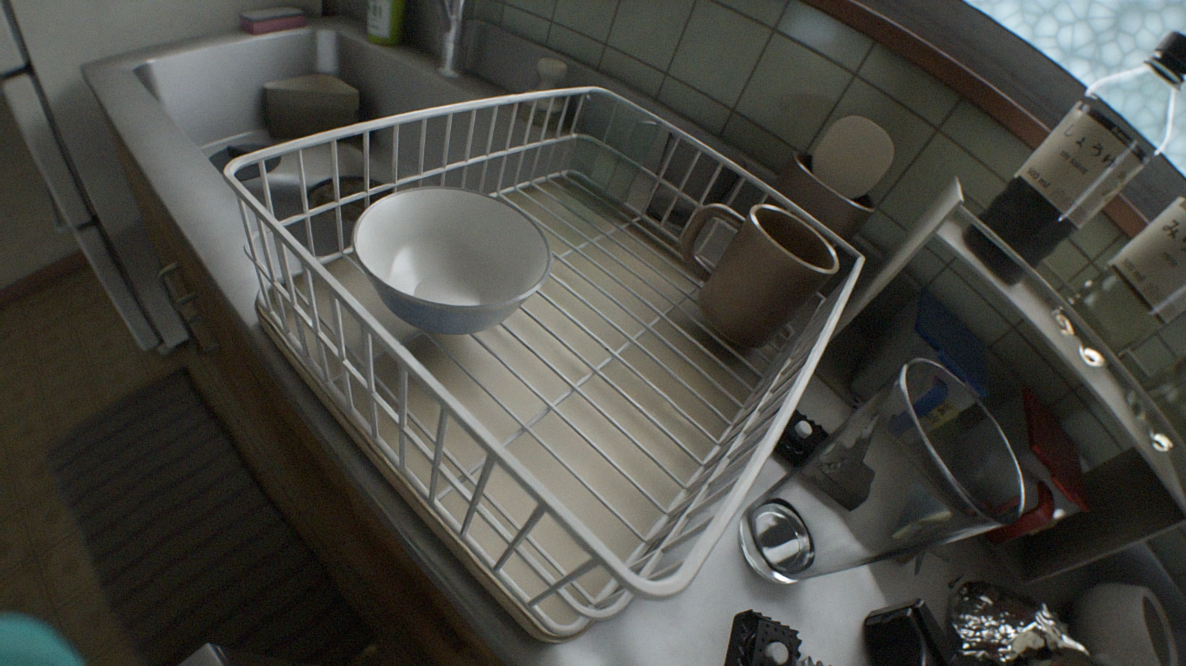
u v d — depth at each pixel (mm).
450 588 228
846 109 361
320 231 629
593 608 211
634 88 514
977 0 252
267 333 284
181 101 627
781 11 349
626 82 516
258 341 288
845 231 346
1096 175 169
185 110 642
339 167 736
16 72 490
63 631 728
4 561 757
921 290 351
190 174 379
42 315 1125
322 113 736
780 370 276
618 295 380
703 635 236
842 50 332
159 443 1004
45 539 813
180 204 352
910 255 277
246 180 674
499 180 387
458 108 290
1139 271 172
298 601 888
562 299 362
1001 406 362
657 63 474
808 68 365
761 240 281
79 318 1150
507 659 222
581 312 358
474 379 274
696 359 356
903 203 368
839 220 338
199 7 620
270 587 891
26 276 1122
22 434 922
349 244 624
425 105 667
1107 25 178
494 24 592
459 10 543
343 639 865
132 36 575
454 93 614
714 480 208
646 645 228
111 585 800
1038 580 284
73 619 747
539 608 207
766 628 228
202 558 888
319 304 310
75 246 1201
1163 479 178
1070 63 220
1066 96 233
